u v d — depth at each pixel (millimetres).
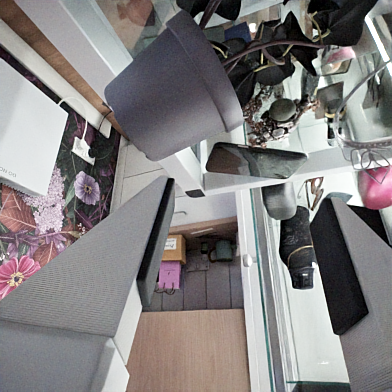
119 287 50
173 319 997
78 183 1328
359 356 53
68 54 258
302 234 724
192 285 1526
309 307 838
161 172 1494
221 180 520
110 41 280
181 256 1282
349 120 983
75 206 1283
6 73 981
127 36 1159
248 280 939
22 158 979
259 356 837
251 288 928
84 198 1346
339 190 946
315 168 466
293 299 864
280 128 313
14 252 979
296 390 491
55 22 231
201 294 1485
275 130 313
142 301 60
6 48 1083
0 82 954
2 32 1077
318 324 811
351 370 55
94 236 58
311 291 853
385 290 54
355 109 1047
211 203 1286
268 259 493
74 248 56
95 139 1470
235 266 1474
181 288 1545
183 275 1574
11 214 994
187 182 490
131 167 1605
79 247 56
